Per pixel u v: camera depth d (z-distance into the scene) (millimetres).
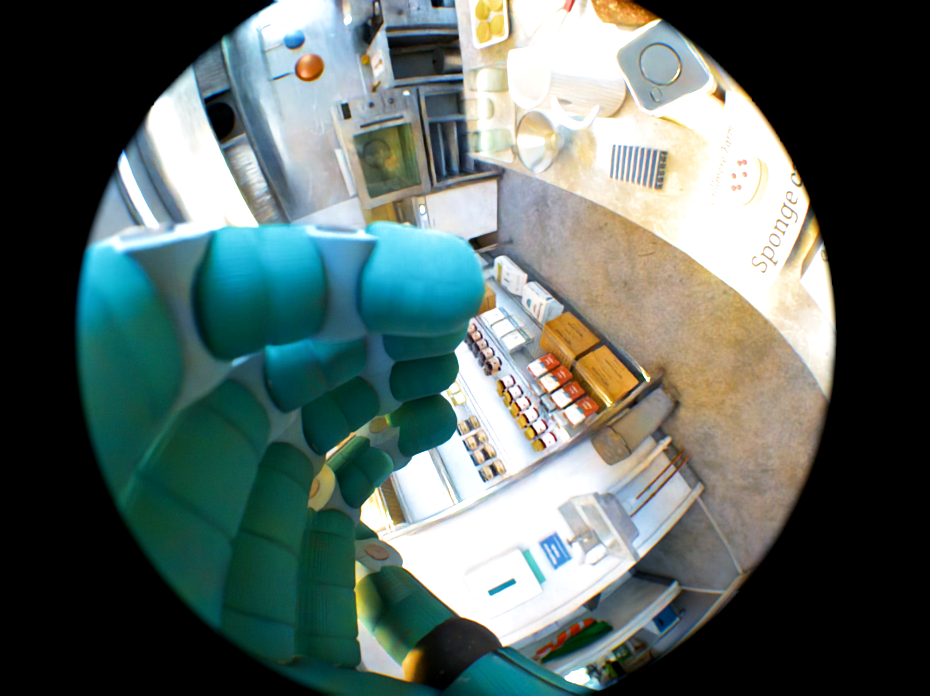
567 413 1294
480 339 1696
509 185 1973
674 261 977
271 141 1424
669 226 324
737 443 824
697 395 1063
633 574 1963
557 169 497
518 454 1477
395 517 1103
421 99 1279
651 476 1230
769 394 627
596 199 444
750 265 168
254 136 1320
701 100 117
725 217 177
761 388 670
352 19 726
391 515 1067
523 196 1879
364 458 58
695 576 1063
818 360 123
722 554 833
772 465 587
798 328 157
